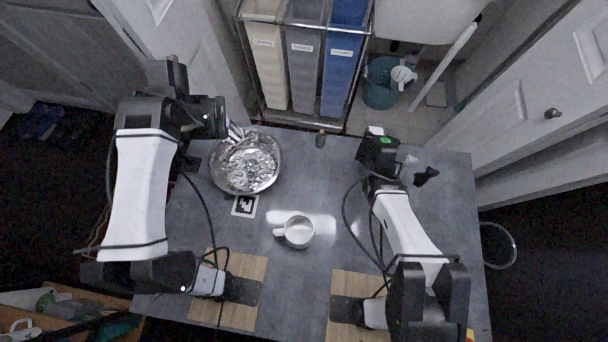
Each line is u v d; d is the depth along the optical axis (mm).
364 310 530
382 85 1813
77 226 1463
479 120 970
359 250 730
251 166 834
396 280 323
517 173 1020
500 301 1287
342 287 685
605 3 566
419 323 307
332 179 815
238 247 737
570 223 1433
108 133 1702
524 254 1372
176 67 392
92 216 1484
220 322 657
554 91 660
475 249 726
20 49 1238
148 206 308
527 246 1388
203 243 743
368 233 748
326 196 793
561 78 645
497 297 1294
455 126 1131
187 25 786
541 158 919
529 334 1231
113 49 1107
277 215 772
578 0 951
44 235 1445
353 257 722
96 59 1205
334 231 751
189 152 859
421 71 1873
